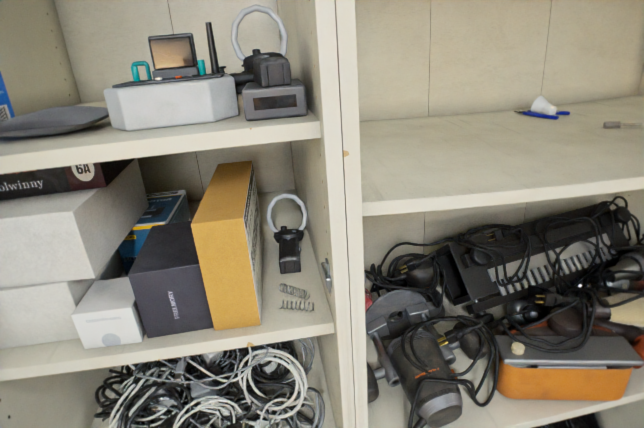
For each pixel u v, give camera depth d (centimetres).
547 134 75.1
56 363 47.4
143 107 43.3
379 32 89.9
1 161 37.6
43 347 50.1
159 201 73.7
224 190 55.4
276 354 70.7
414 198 46.6
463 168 57.4
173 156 93.3
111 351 48.8
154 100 43.2
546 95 102.2
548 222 99.7
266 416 68.2
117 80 85.1
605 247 99.5
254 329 51.2
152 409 67.8
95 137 42.5
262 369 79.1
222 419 70.1
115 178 58.2
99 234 51.2
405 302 83.6
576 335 71.4
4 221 44.7
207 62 86.7
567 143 68.2
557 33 96.3
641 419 116.3
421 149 68.6
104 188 54.2
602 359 66.4
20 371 47.0
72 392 67.8
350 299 47.8
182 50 49.6
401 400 73.4
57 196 50.8
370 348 86.8
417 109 98.3
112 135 42.8
